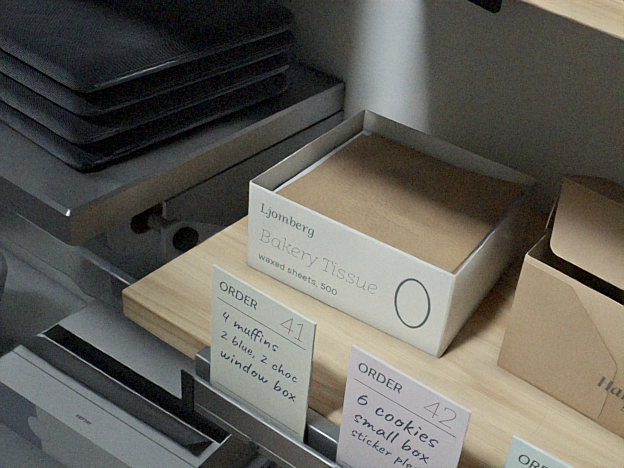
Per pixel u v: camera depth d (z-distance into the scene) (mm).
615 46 622
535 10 641
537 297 488
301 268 535
